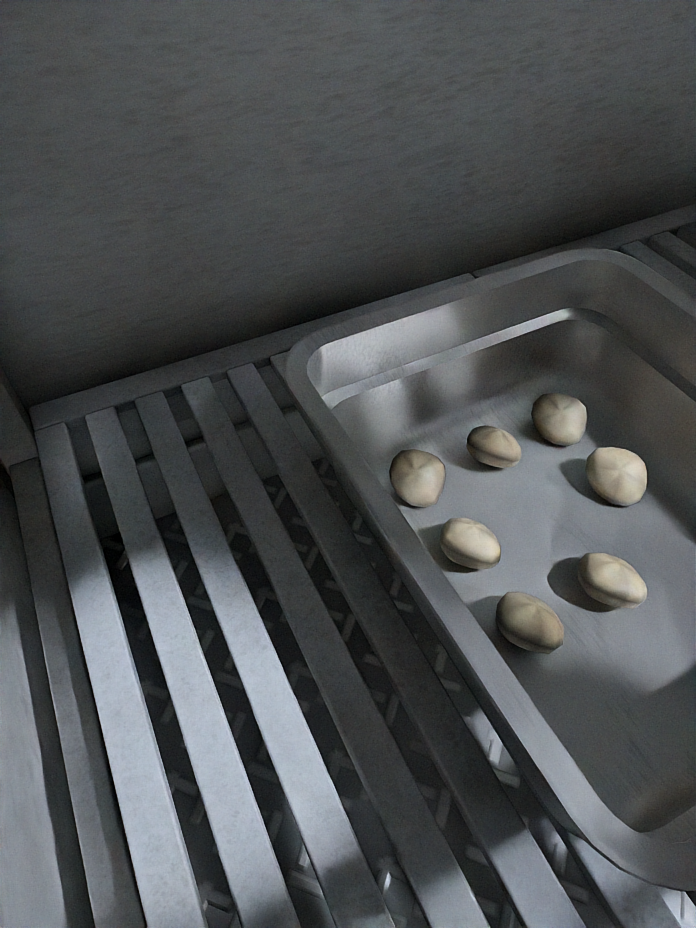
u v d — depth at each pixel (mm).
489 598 390
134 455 619
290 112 457
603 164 621
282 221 514
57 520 434
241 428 643
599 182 636
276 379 567
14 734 368
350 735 341
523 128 552
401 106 490
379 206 544
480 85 507
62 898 348
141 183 446
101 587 401
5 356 491
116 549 656
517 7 476
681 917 452
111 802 346
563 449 466
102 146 419
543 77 526
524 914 290
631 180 653
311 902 461
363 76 462
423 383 450
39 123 395
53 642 405
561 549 411
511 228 627
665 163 658
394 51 459
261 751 527
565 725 341
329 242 547
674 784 320
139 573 407
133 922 312
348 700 353
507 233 629
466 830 488
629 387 463
